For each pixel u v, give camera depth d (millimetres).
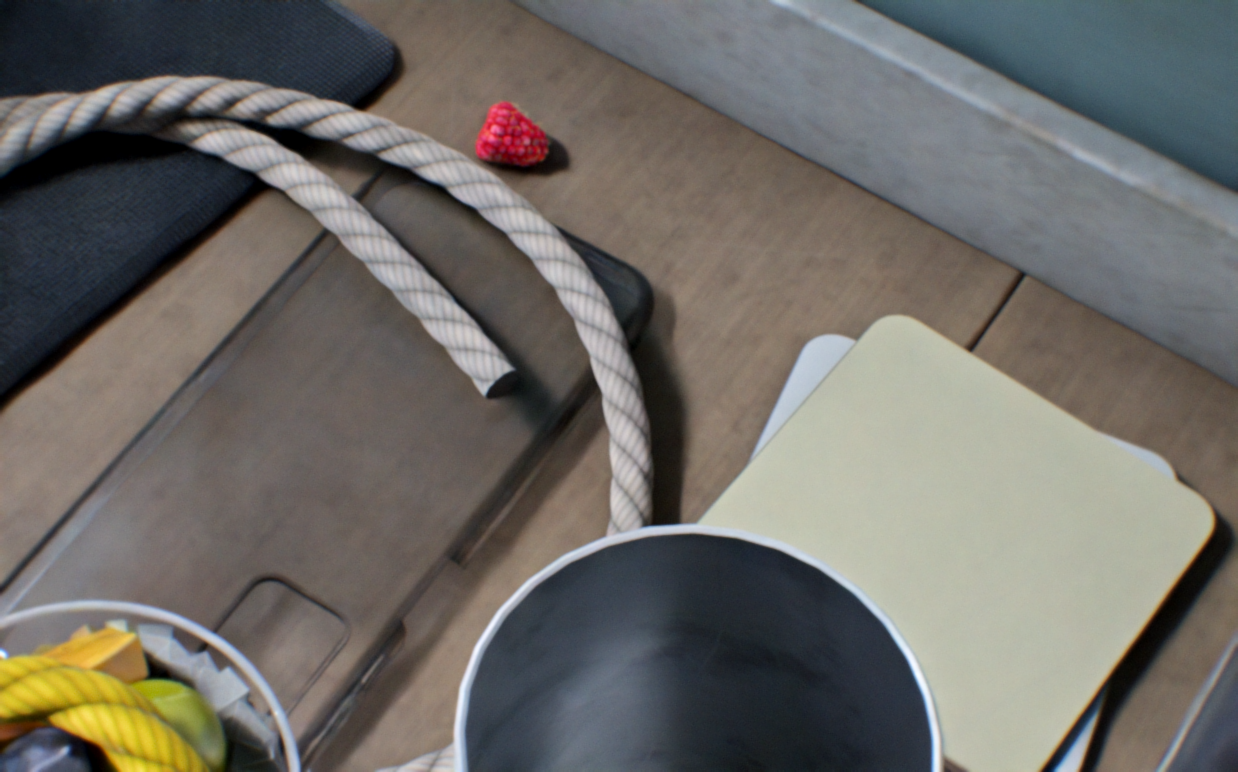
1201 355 555
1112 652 506
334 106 563
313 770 487
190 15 597
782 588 404
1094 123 536
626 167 584
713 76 586
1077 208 543
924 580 513
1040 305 567
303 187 552
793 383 545
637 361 551
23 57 585
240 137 562
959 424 537
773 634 418
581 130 590
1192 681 511
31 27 591
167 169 568
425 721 495
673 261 569
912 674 384
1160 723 505
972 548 519
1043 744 492
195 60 588
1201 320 546
